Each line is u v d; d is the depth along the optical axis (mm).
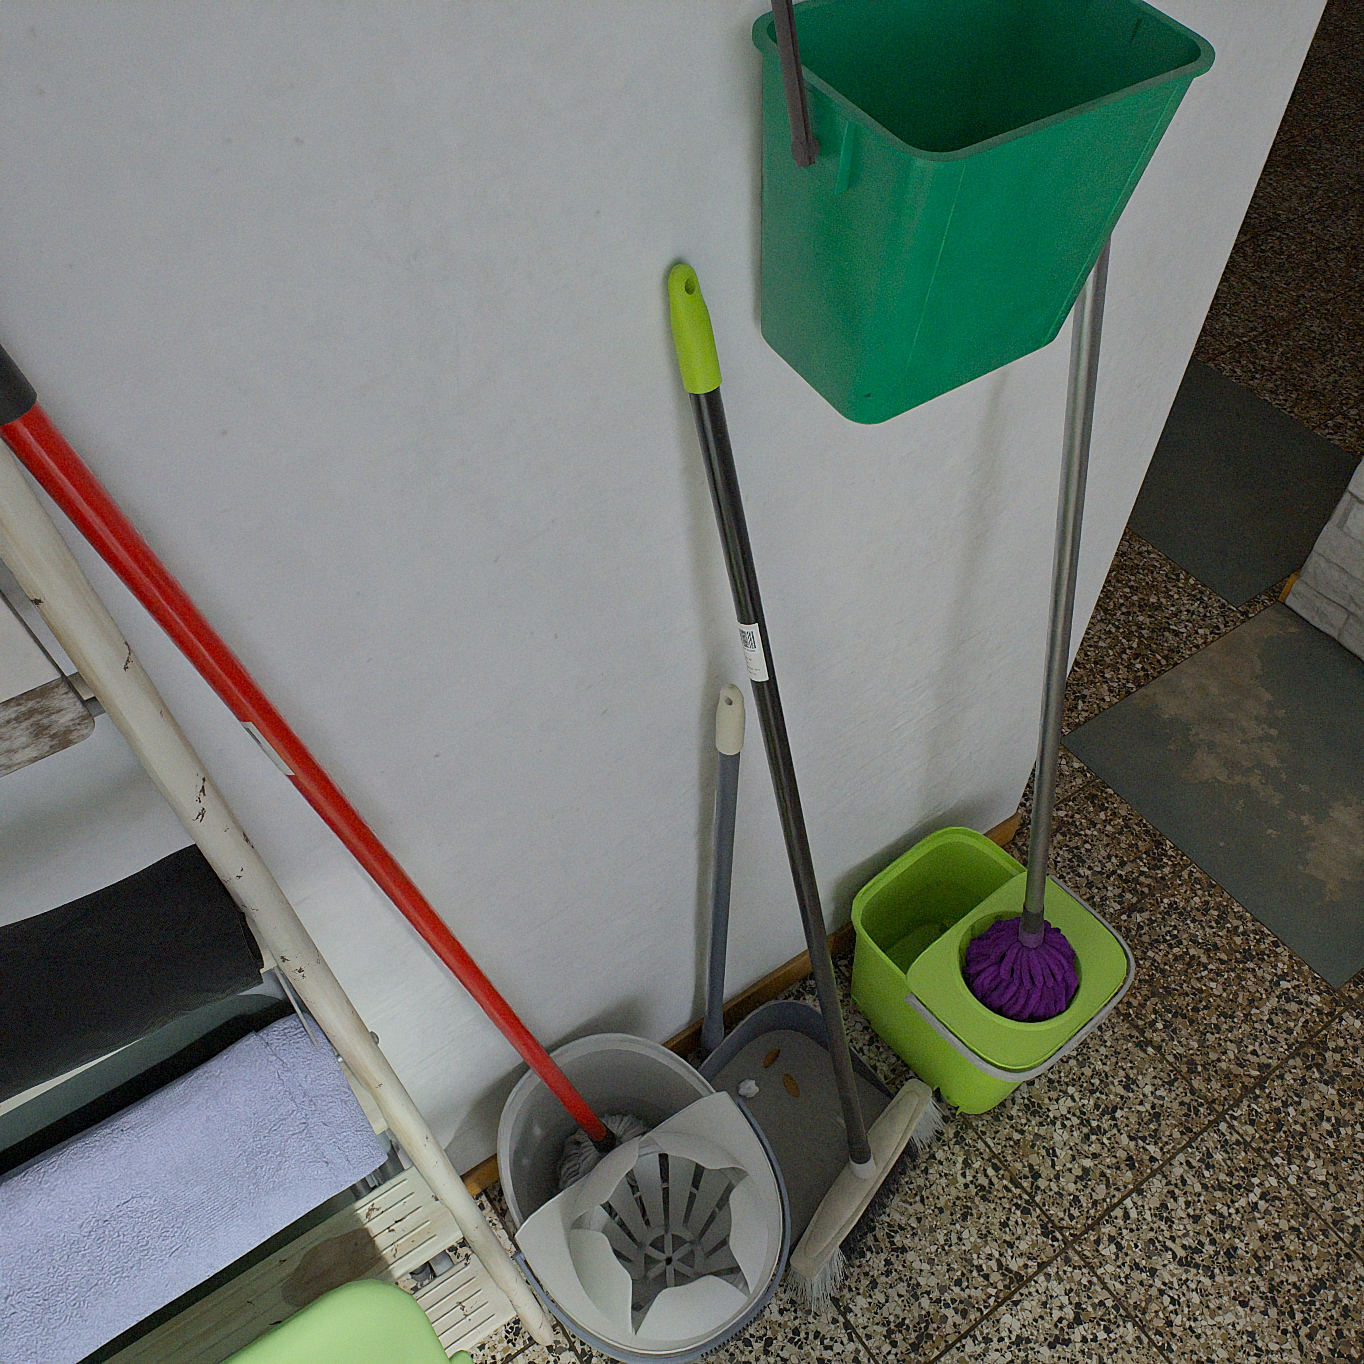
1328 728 2201
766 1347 1547
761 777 1373
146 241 597
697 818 1345
